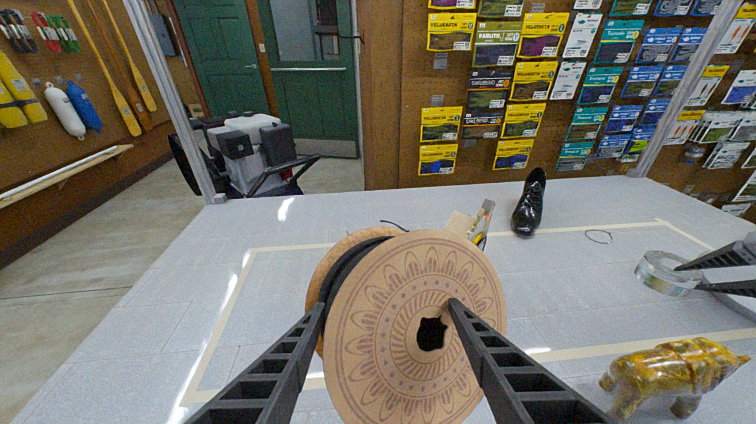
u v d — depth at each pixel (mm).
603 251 663
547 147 1293
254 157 1184
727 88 1241
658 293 550
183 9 3677
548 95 1162
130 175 2718
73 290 1529
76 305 1438
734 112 1241
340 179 2762
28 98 1709
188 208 2306
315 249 689
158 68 687
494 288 179
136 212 2263
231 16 3758
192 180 1393
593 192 926
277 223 795
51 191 2000
